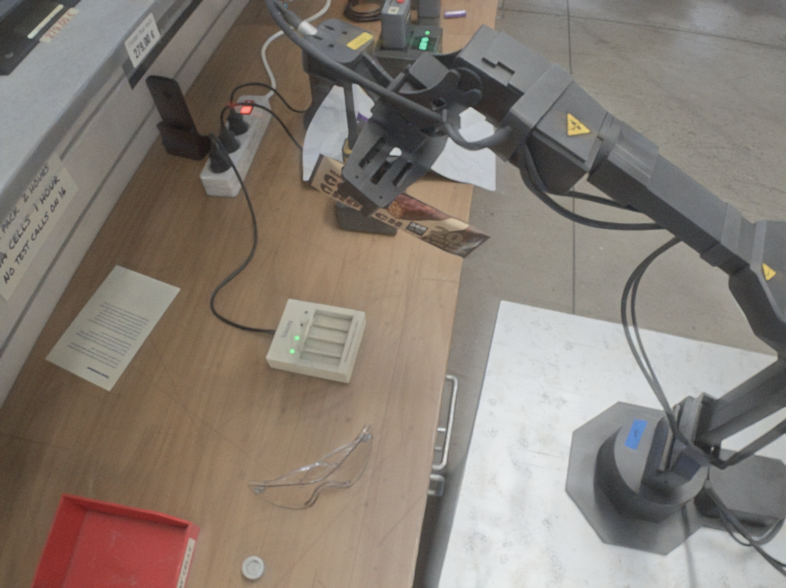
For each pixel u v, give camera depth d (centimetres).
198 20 109.7
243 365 74.6
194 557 60.6
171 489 65.2
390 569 59.4
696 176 215.6
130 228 89.6
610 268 191.4
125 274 84.1
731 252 37.2
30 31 51.1
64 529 58.9
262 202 91.5
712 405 57.2
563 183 37.2
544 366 84.5
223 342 76.7
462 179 91.9
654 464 63.1
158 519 60.6
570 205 208.6
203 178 89.6
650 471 63.5
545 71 37.4
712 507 67.2
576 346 86.2
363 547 60.9
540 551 69.4
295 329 74.2
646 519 69.6
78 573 59.1
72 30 51.5
